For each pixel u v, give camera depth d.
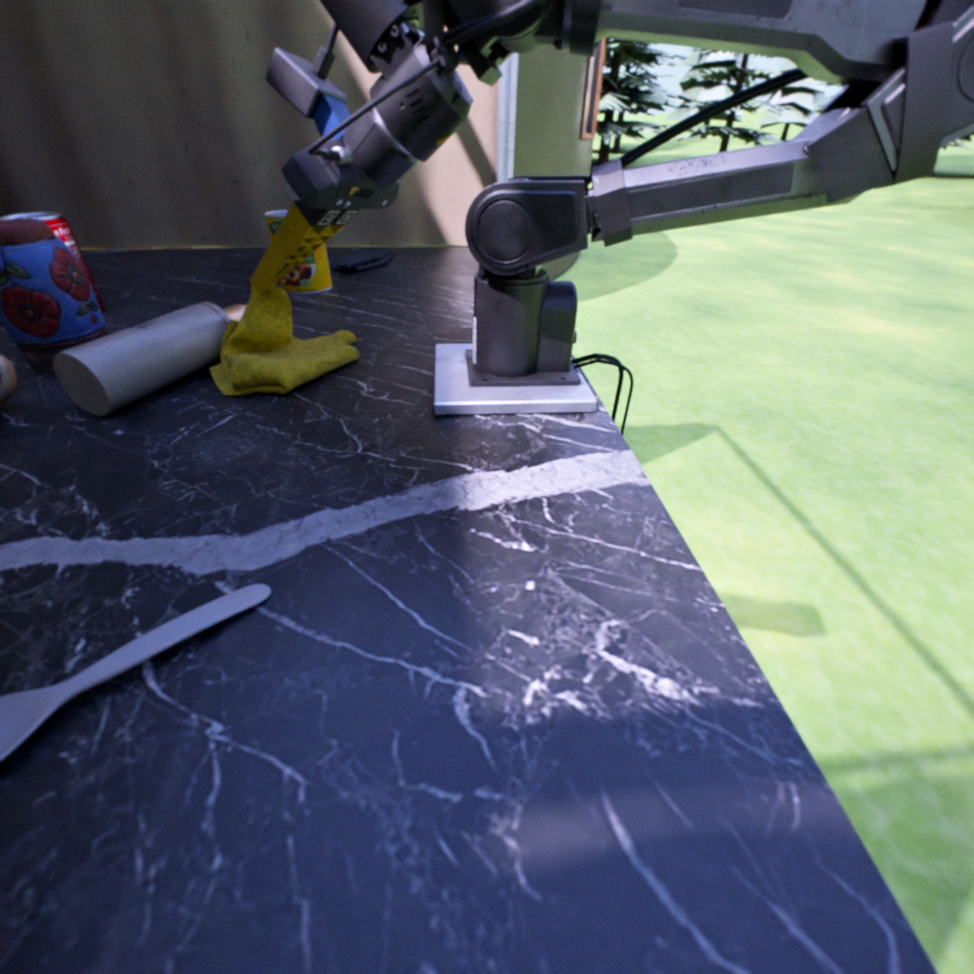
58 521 0.282
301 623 0.227
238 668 0.207
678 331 3.019
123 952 0.132
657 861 0.153
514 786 0.171
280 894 0.144
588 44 0.291
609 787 0.171
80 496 0.302
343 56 0.824
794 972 0.131
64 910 0.139
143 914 0.139
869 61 0.262
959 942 0.702
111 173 0.882
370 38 0.302
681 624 0.230
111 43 0.785
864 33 0.256
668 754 0.181
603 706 0.196
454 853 0.154
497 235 0.343
